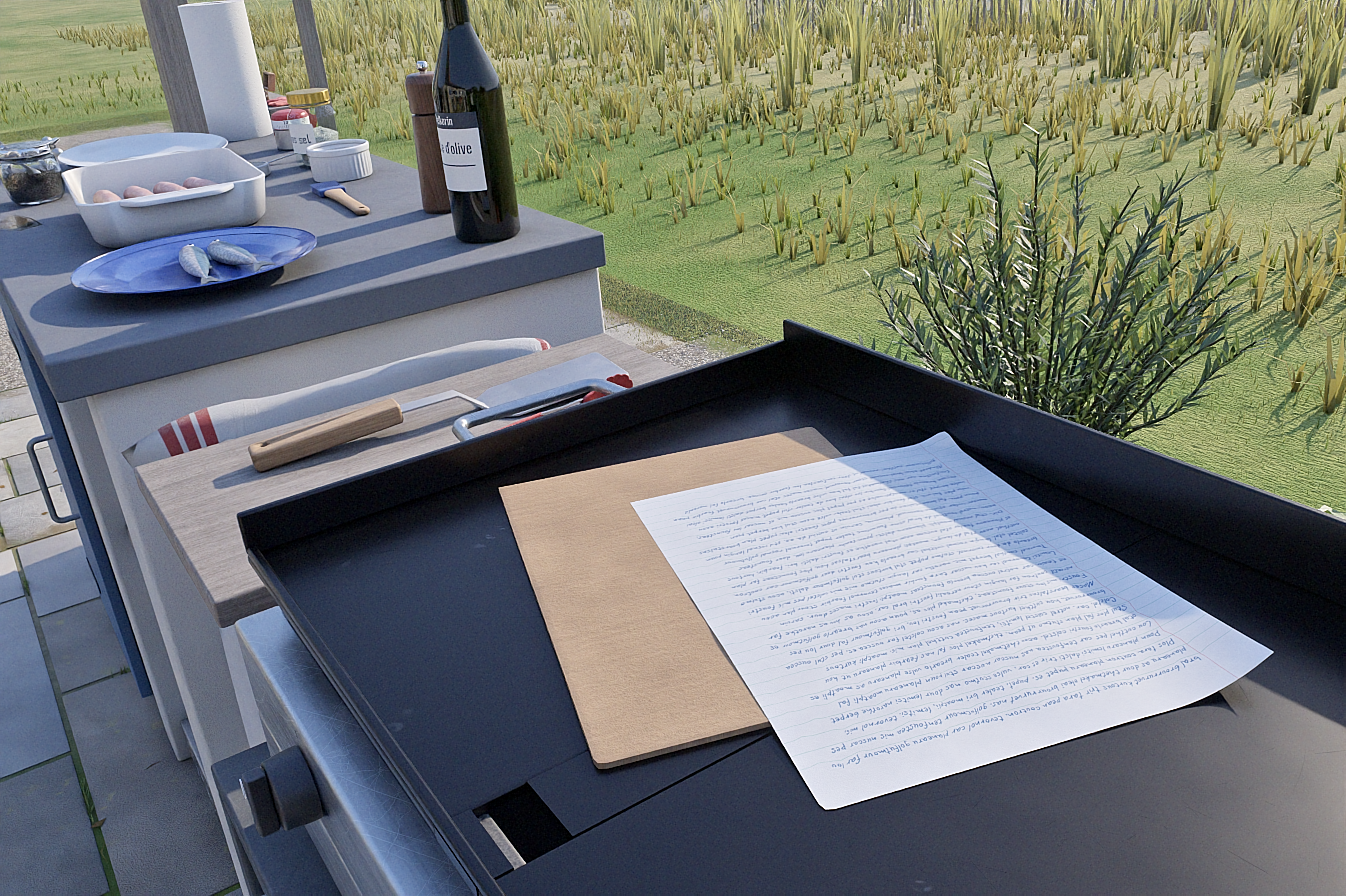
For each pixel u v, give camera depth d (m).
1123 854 0.423
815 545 0.631
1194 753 0.468
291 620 0.613
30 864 1.727
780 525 0.654
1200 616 0.537
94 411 1.102
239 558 0.800
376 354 1.211
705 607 0.583
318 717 0.593
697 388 0.826
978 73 8.210
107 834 1.771
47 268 1.331
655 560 0.630
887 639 0.547
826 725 0.496
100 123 9.154
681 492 0.701
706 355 3.447
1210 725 0.482
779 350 0.858
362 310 1.166
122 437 1.095
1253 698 0.496
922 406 0.755
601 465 0.753
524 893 0.427
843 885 0.419
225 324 1.095
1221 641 0.519
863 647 0.543
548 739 0.506
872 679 0.521
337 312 1.152
